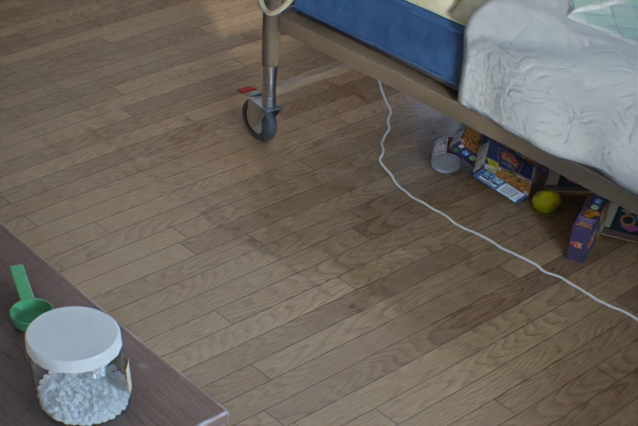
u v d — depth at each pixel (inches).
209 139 108.01
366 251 94.97
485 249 95.90
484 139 105.26
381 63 90.23
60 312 38.08
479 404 80.82
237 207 99.23
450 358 84.72
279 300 89.35
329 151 107.19
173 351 83.96
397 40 87.32
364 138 109.34
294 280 91.45
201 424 39.38
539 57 76.41
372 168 105.16
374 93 116.54
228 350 84.37
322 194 101.40
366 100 115.29
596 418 79.95
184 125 109.89
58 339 36.98
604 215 94.89
